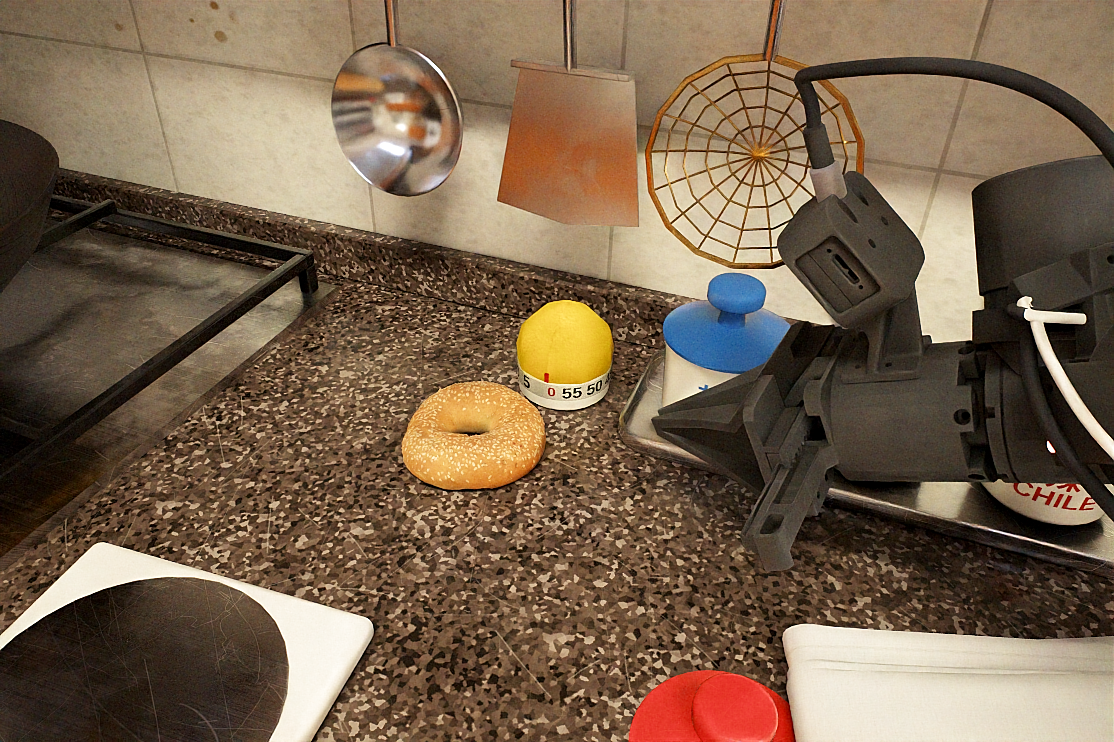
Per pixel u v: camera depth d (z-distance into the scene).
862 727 0.335
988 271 0.315
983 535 0.460
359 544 0.458
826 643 0.371
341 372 0.589
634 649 0.406
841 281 0.314
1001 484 0.473
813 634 0.374
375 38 0.593
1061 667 0.355
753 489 0.388
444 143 0.549
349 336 0.626
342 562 0.447
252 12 0.618
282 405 0.557
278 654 0.376
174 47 0.662
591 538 0.465
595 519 0.477
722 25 0.503
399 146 0.562
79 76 0.715
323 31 0.605
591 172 0.514
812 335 0.394
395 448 0.523
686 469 0.512
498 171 0.613
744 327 0.503
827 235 0.305
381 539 0.461
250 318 0.629
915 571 0.449
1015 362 0.307
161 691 0.360
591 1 0.524
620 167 0.506
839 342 0.374
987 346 0.323
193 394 0.551
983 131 0.481
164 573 0.416
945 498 0.492
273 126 0.667
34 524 0.455
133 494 0.486
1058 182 0.291
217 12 0.630
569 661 0.400
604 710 0.379
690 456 0.506
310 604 0.402
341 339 0.623
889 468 0.342
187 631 0.385
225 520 0.471
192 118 0.694
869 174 0.517
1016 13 0.445
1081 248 0.288
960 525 0.462
